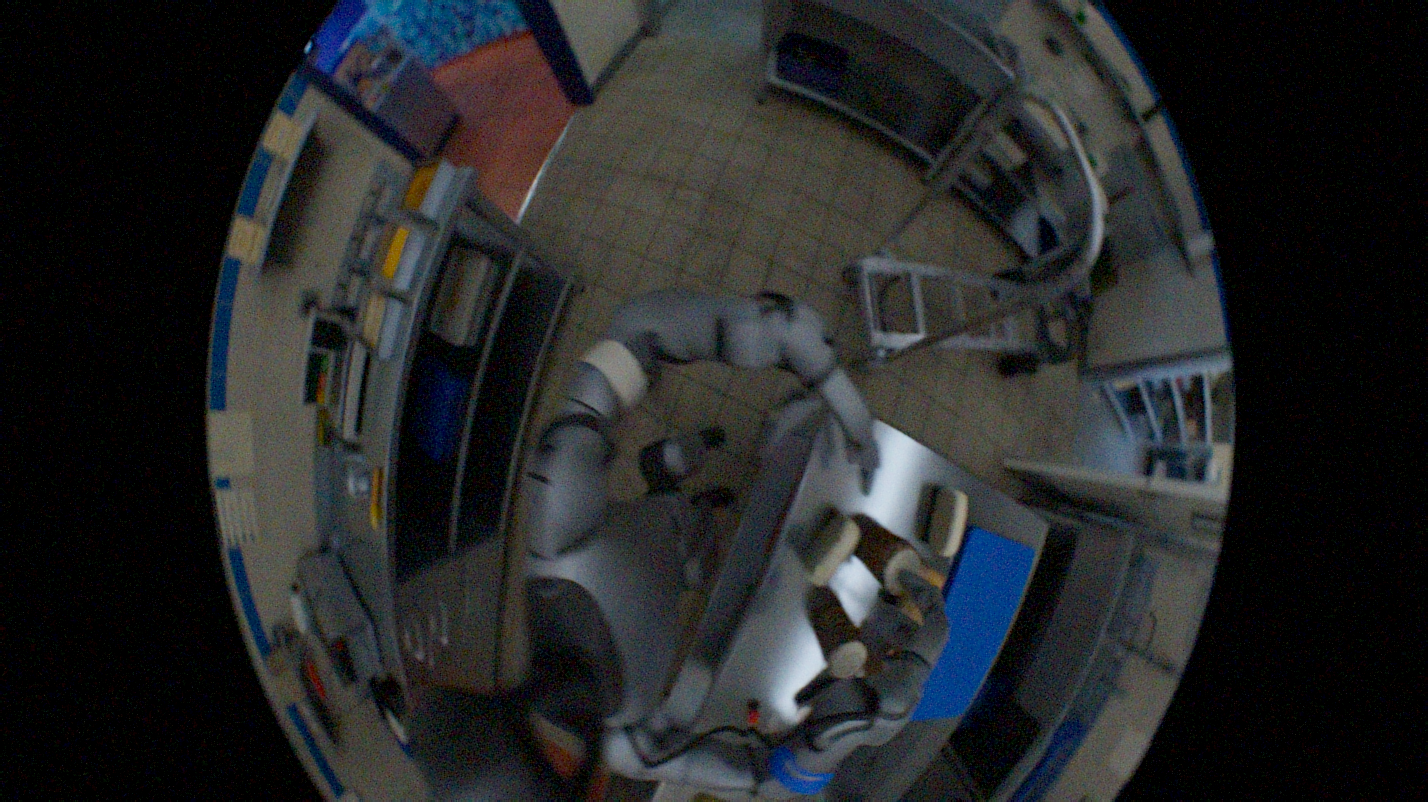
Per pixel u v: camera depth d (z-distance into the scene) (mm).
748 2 1419
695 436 768
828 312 1348
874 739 176
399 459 897
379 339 449
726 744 259
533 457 282
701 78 1410
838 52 1096
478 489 1221
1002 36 444
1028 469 1050
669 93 1416
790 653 447
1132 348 668
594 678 216
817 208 1360
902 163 1341
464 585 947
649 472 650
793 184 1368
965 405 1302
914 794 836
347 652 331
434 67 1545
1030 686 629
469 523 1112
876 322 1072
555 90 1467
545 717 172
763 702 447
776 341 281
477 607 1011
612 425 302
